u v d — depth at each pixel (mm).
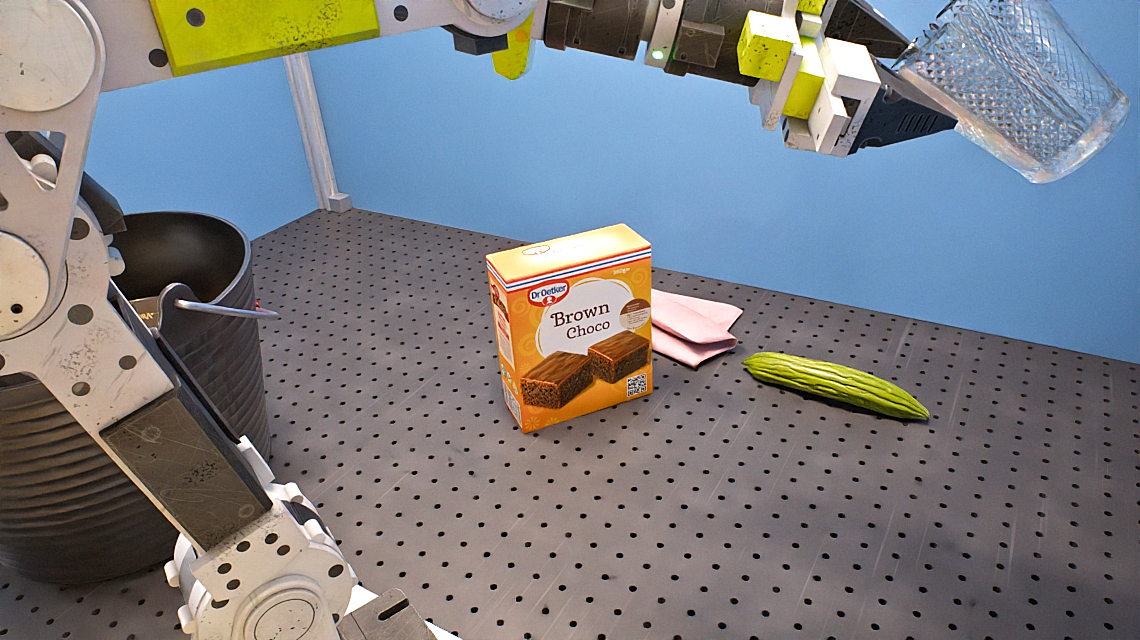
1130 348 814
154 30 271
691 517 666
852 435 747
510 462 745
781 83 359
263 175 1266
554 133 1075
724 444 748
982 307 878
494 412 817
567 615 585
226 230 733
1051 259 815
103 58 260
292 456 773
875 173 871
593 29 395
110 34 264
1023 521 636
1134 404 759
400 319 1007
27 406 511
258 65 1212
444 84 1136
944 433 741
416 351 935
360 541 666
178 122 1117
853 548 624
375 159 1289
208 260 768
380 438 790
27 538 588
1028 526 631
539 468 735
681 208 1026
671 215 1039
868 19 439
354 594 595
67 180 267
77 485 564
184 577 402
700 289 1027
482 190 1196
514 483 719
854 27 443
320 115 1304
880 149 856
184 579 402
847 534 638
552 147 1088
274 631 396
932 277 893
